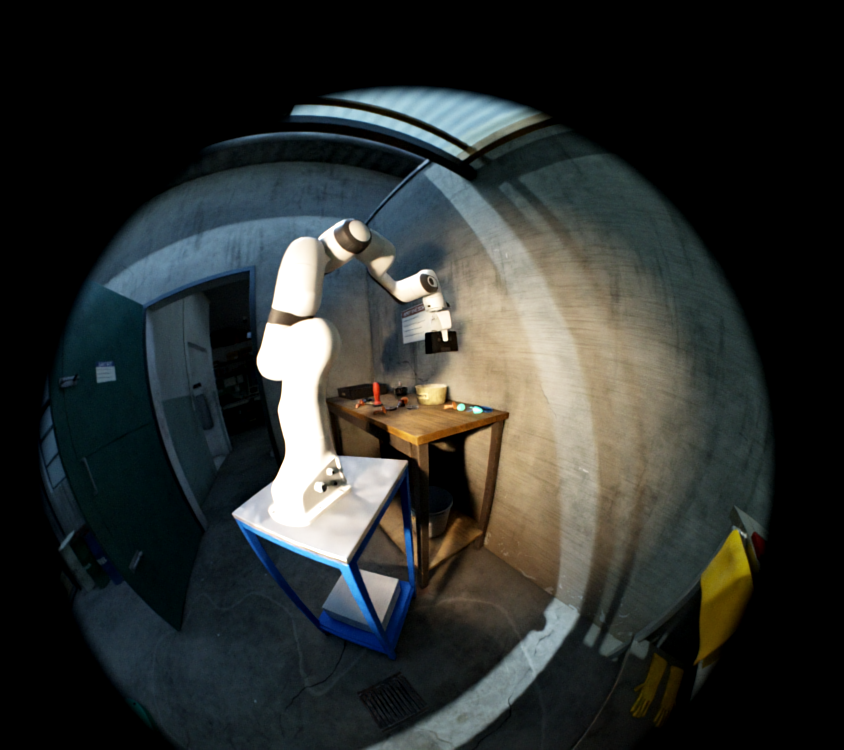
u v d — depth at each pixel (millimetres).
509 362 769
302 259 267
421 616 863
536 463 806
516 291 597
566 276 406
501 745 224
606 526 556
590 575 625
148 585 404
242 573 1022
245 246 742
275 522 390
